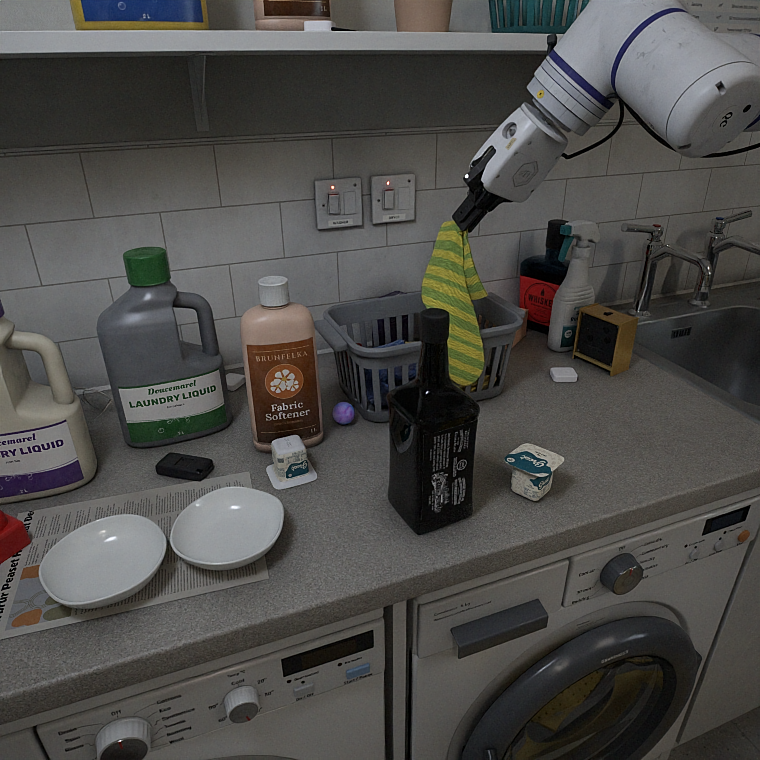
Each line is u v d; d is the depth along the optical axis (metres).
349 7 0.953
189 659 0.602
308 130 1.012
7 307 0.953
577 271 1.119
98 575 0.657
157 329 0.820
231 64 0.928
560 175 1.216
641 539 0.829
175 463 0.834
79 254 0.958
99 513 0.764
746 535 0.924
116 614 0.622
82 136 0.898
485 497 0.787
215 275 1.051
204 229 1.011
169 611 0.625
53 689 0.556
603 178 1.256
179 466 0.827
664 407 0.989
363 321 1.061
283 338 0.800
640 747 1.053
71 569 0.662
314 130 1.015
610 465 0.847
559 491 0.797
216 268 1.047
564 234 1.073
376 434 0.925
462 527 0.737
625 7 0.632
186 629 0.605
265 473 0.839
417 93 1.051
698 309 1.377
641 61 0.611
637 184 1.295
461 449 0.693
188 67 0.905
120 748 0.609
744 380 1.449
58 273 0.958
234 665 0.655
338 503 0.780
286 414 0.852
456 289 0.883
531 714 0.845
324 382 1.079
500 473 0.833
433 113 1.076
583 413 0.974
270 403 0.838
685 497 0.798
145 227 0.976
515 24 0.903
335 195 1.048
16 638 0.596
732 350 1.441
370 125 1.045
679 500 0.796
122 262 0.986
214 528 0.724
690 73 0.572
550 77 0.694
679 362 1.399
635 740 1.055
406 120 1.064
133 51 0.678
